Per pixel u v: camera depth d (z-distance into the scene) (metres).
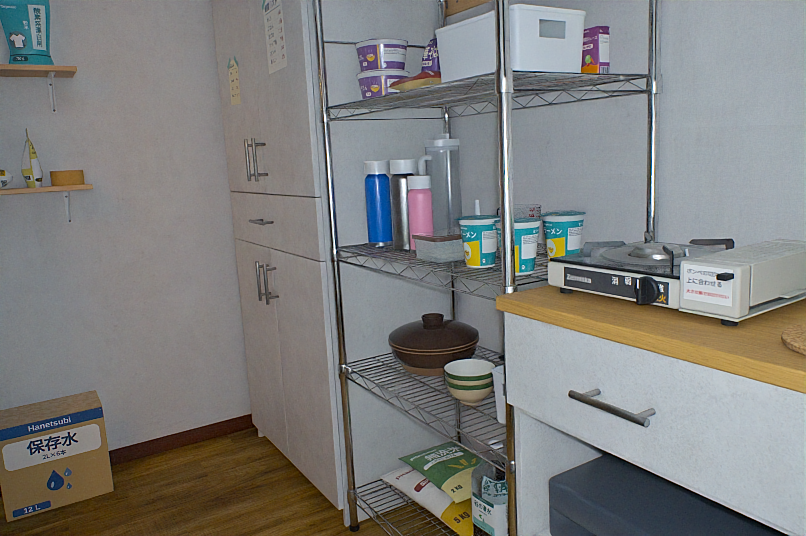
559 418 1.037
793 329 0.806
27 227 2.171
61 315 2.257
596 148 1.476
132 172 2.326
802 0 1.066
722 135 1.215
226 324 2.579
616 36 1.389
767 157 1.149
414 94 1.452
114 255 2.326
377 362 1.823
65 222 2.230
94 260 2.293
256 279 2.283
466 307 1.996
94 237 2.284
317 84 1.712
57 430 2.094
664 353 0.835
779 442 0.730
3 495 2.032
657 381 0.863
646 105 1.348
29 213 2.169
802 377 0.689
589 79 1.311
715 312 0.867
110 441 2.393
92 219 2.274
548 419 1.059
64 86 2.181
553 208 1.619
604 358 0.938
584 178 1.519
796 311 0.923
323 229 1.776
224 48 2.244
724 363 0.764
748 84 1.160
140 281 2.384
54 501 2.114
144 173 2.349
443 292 2.018
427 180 1.532
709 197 1.254
